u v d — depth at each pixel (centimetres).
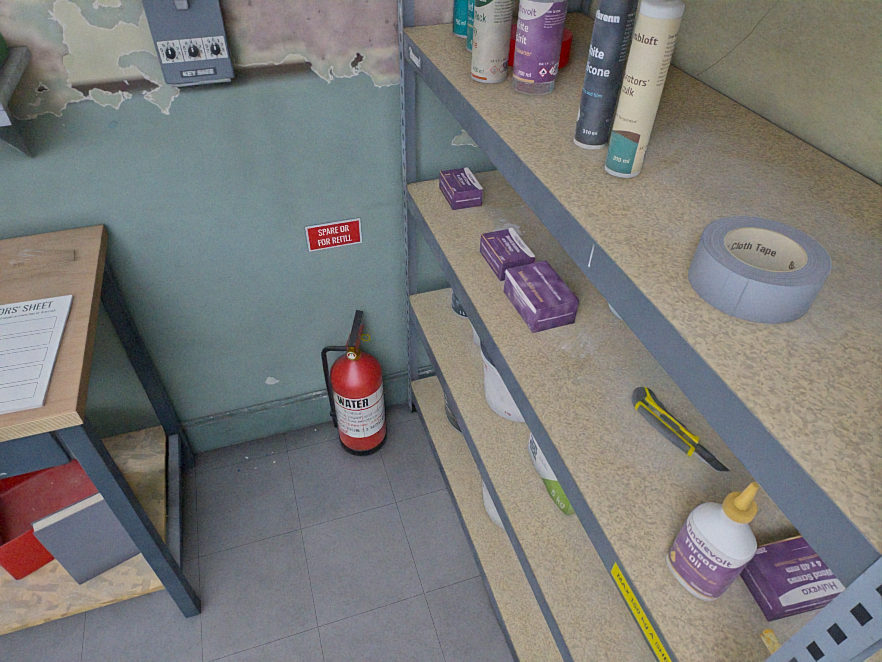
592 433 96.5
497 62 103.7
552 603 113.8
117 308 149.1
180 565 153.9
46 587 147.3
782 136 91.1
